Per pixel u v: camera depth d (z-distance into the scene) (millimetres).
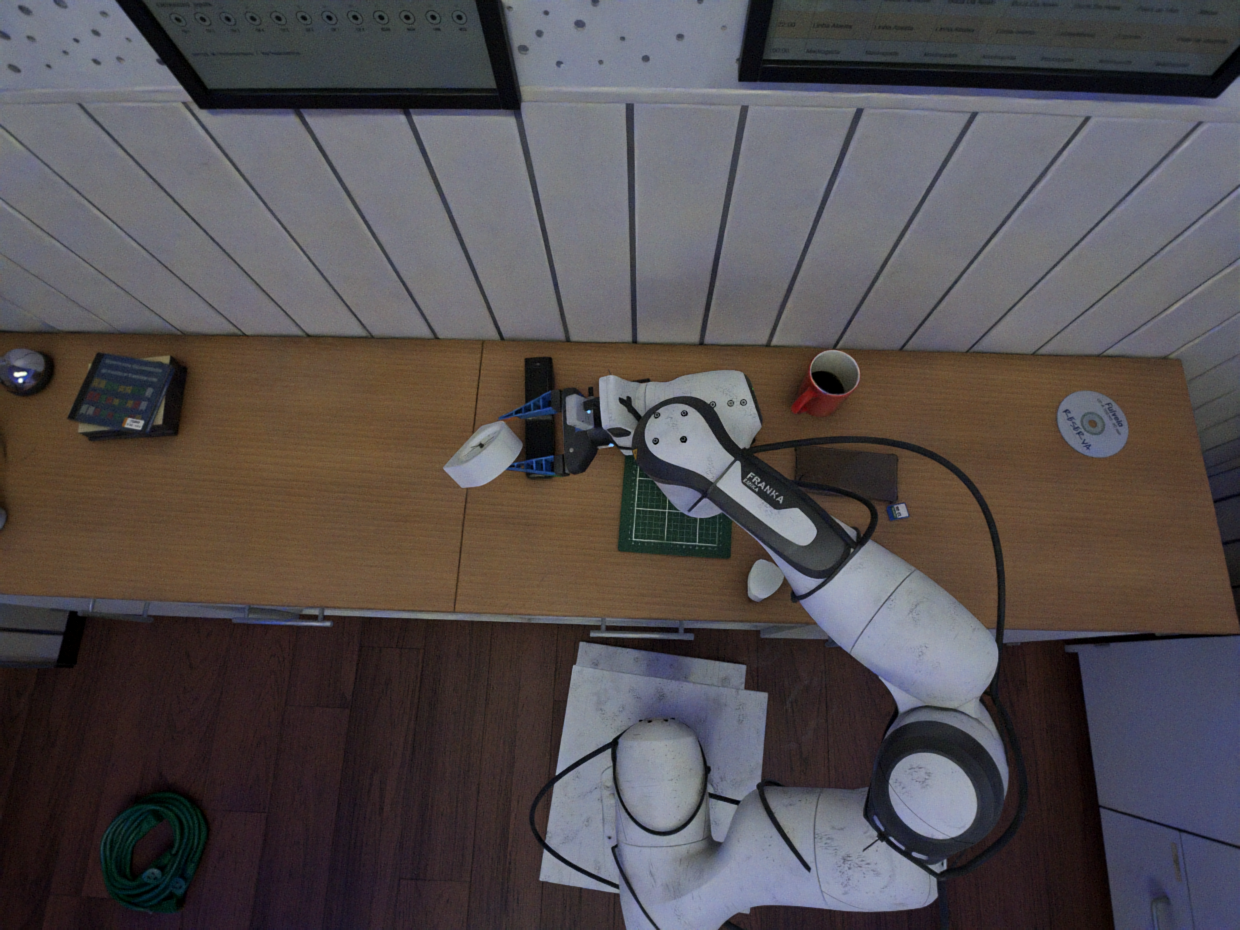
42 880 1600
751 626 1666
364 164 738
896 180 735
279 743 1689
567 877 1033
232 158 732
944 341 1087
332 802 1648
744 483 645
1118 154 682
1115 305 961
